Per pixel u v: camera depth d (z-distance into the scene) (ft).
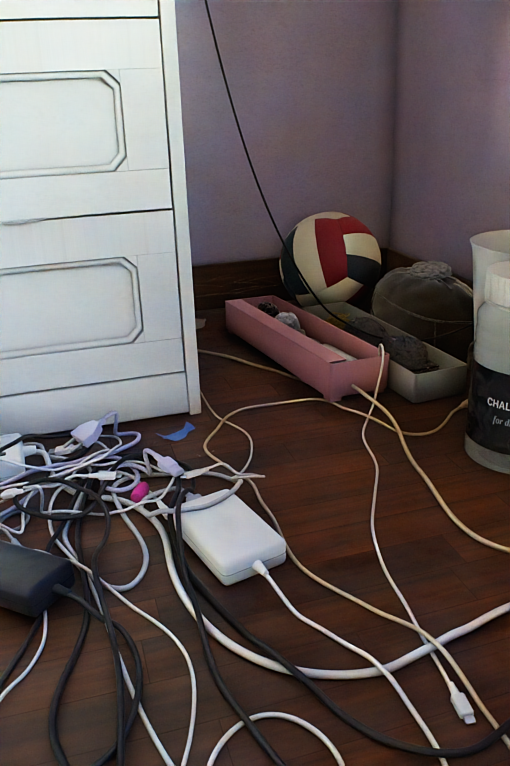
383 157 4.841
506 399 2.538
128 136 2.705
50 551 2.282
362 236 4.324
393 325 4.039
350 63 4.523
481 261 2.887
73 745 1.575
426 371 3.457
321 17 4.357
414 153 4.561
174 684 1.742
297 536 2.326
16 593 1.917
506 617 1.928
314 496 2.556
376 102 4.676
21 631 1.932
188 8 4.109
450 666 1.768
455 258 4.274
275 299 4.374
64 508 2.525
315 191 4.788
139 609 1.997
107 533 2.318
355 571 2.144
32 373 2.948
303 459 2.819
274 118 4.515
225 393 3.471
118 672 1.739
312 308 4.321
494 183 3.779
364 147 4.772
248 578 2.129
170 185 2.828
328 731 1.596
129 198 2.796
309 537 2.319
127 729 1.592
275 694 1.704
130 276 2.948
